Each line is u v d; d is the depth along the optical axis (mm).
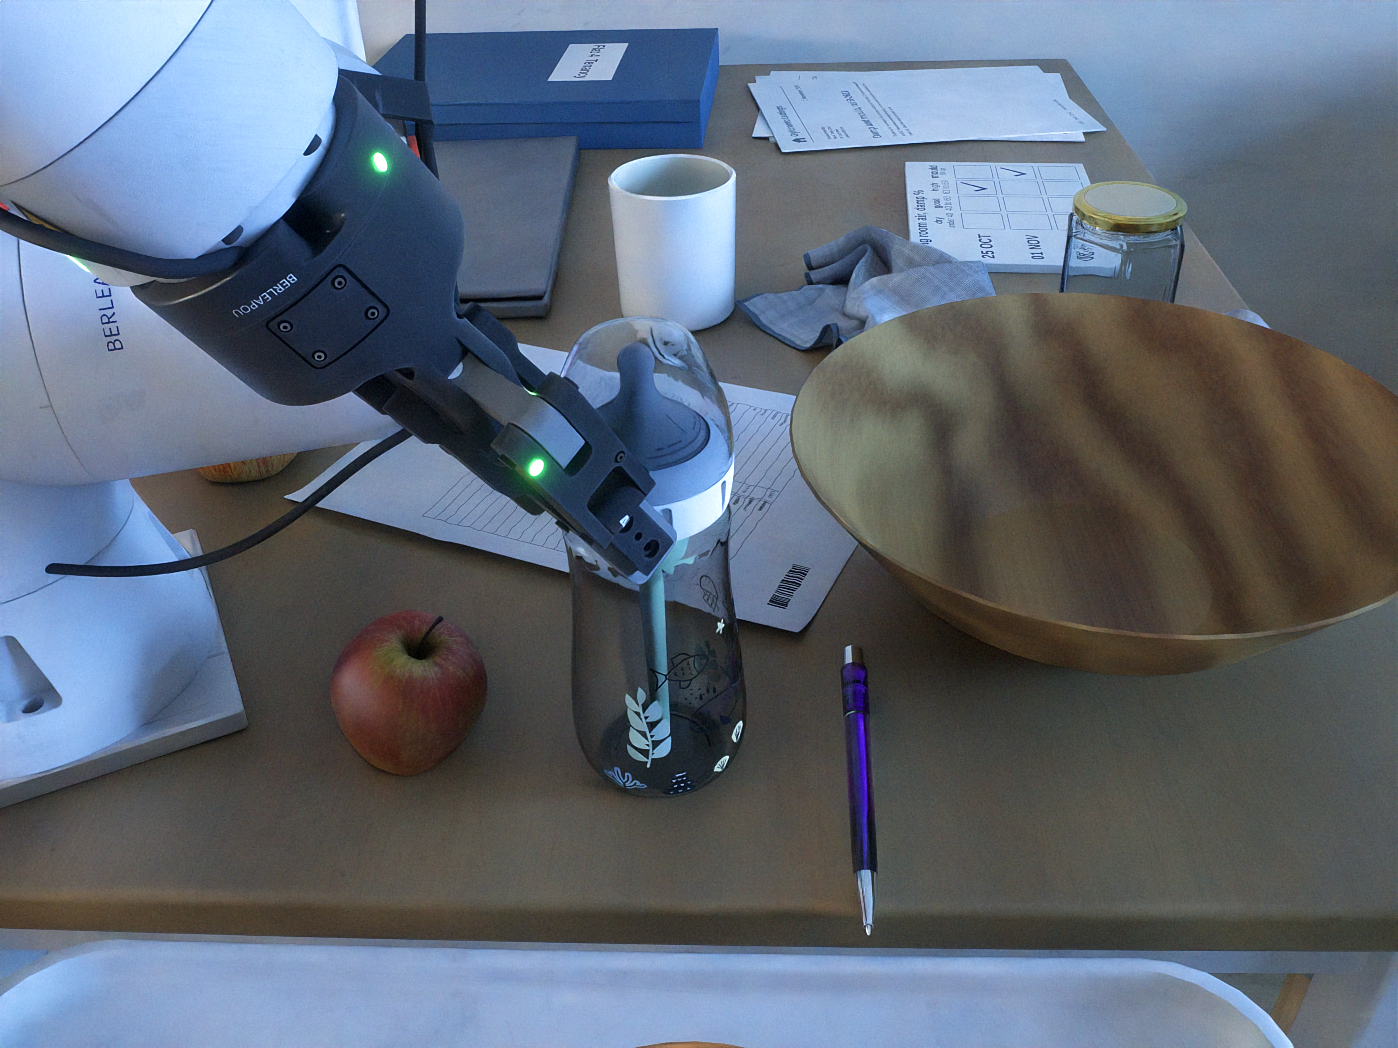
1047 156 1073
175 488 687
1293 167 1390
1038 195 980
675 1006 402
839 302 838
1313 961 516
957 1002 398
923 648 558
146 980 413
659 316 809
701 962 399
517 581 608
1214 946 447
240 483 689
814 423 574
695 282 795
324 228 291
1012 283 866
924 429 634
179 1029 400
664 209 764
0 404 425
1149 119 1367
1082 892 447
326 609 595
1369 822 467
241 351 302
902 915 445
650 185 831
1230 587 568
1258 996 1223
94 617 493
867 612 580
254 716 536
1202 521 605
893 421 624
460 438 347
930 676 543
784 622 570
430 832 480
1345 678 532
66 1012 407
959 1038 389
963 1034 390
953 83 1241
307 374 308
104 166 253
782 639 566
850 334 766
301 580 614
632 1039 393
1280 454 595
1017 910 443
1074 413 651
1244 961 517
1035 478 641
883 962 397
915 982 396
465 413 325
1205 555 593
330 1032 398
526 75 1169
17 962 577
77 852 477
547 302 838
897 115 1163
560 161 1034
